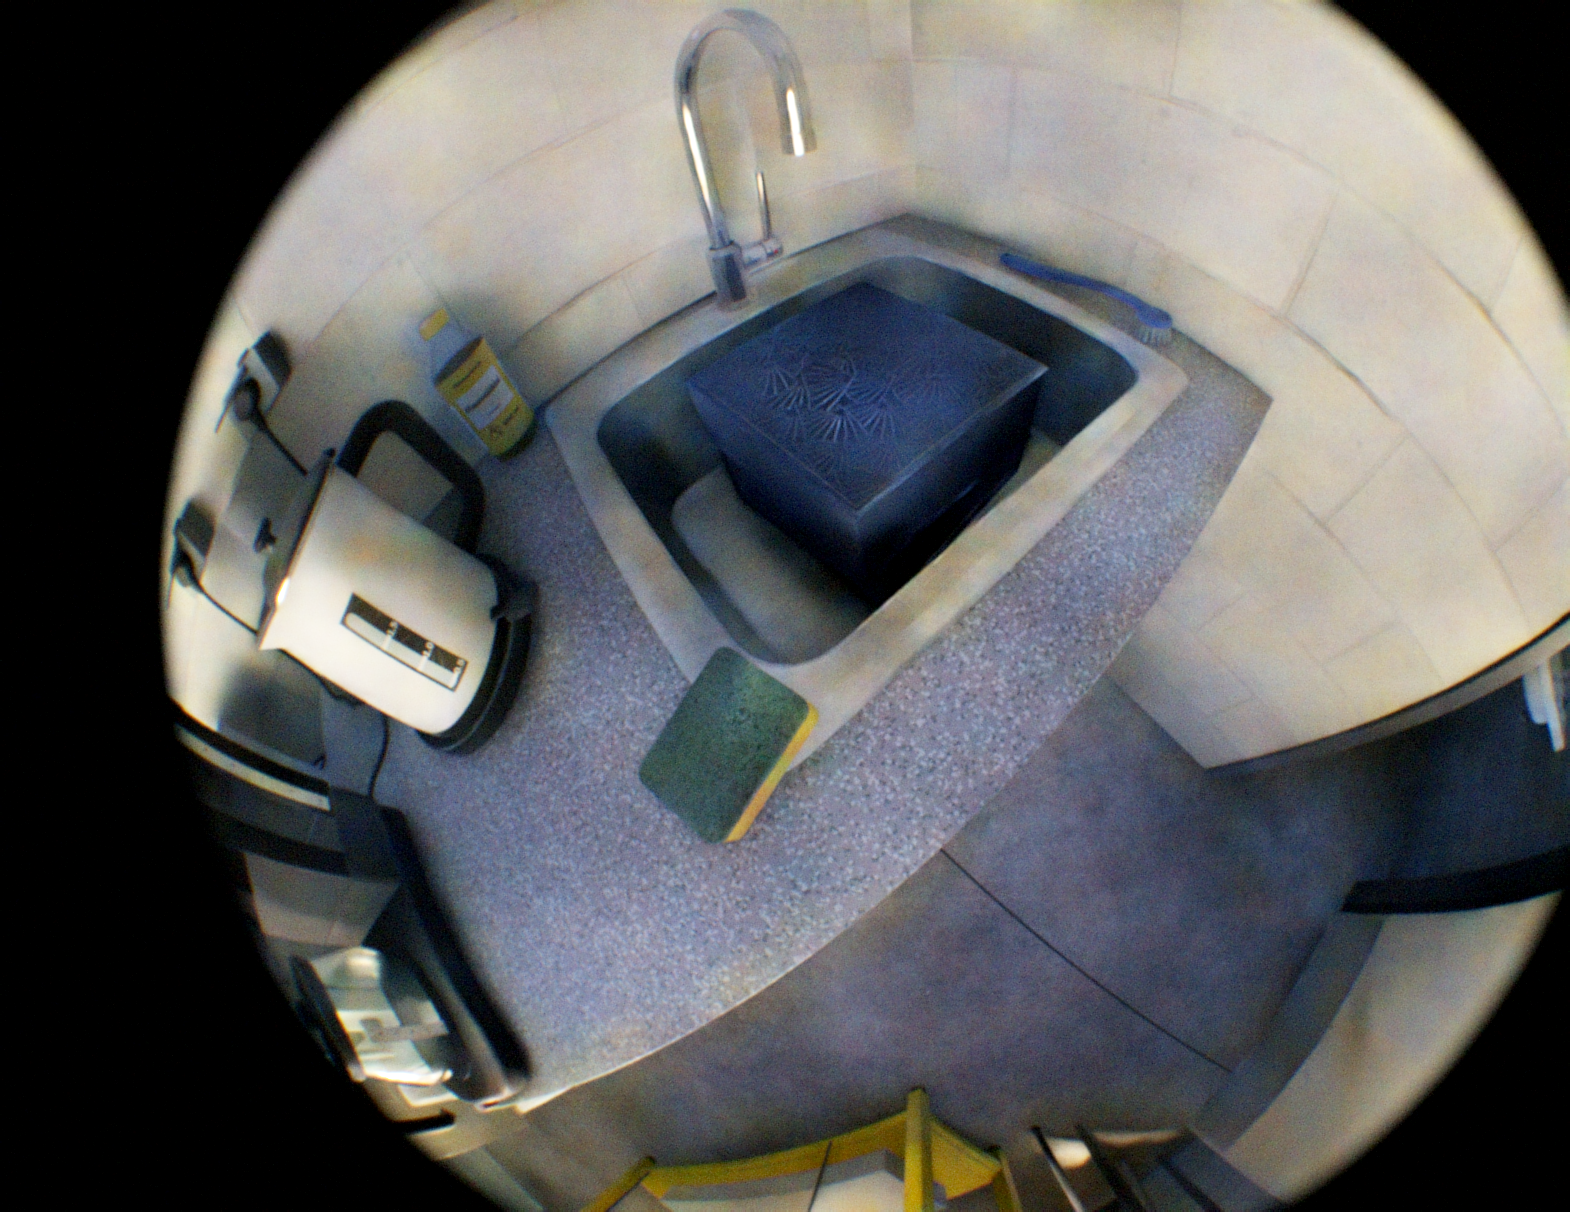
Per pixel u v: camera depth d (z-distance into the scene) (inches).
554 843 8.91
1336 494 15.55
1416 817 30.16
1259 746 31.22
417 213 5.59
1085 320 17.05
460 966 5.99
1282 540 20.17
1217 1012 27.09
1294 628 22.45
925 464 12.92
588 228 12.53
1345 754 38.51
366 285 5.61
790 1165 17.91
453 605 8.71
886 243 20.91
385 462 11.09
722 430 15.94
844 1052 29.76
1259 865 34.83
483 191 7.43
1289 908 31.39
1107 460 13.31
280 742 7.39
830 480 12.75
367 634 5.81
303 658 4.22
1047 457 22.12
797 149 8.56
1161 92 8.38
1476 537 8.35
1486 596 8.46
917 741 10.16
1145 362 15.77
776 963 7.90
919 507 14.93
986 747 10.02
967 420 13.60
